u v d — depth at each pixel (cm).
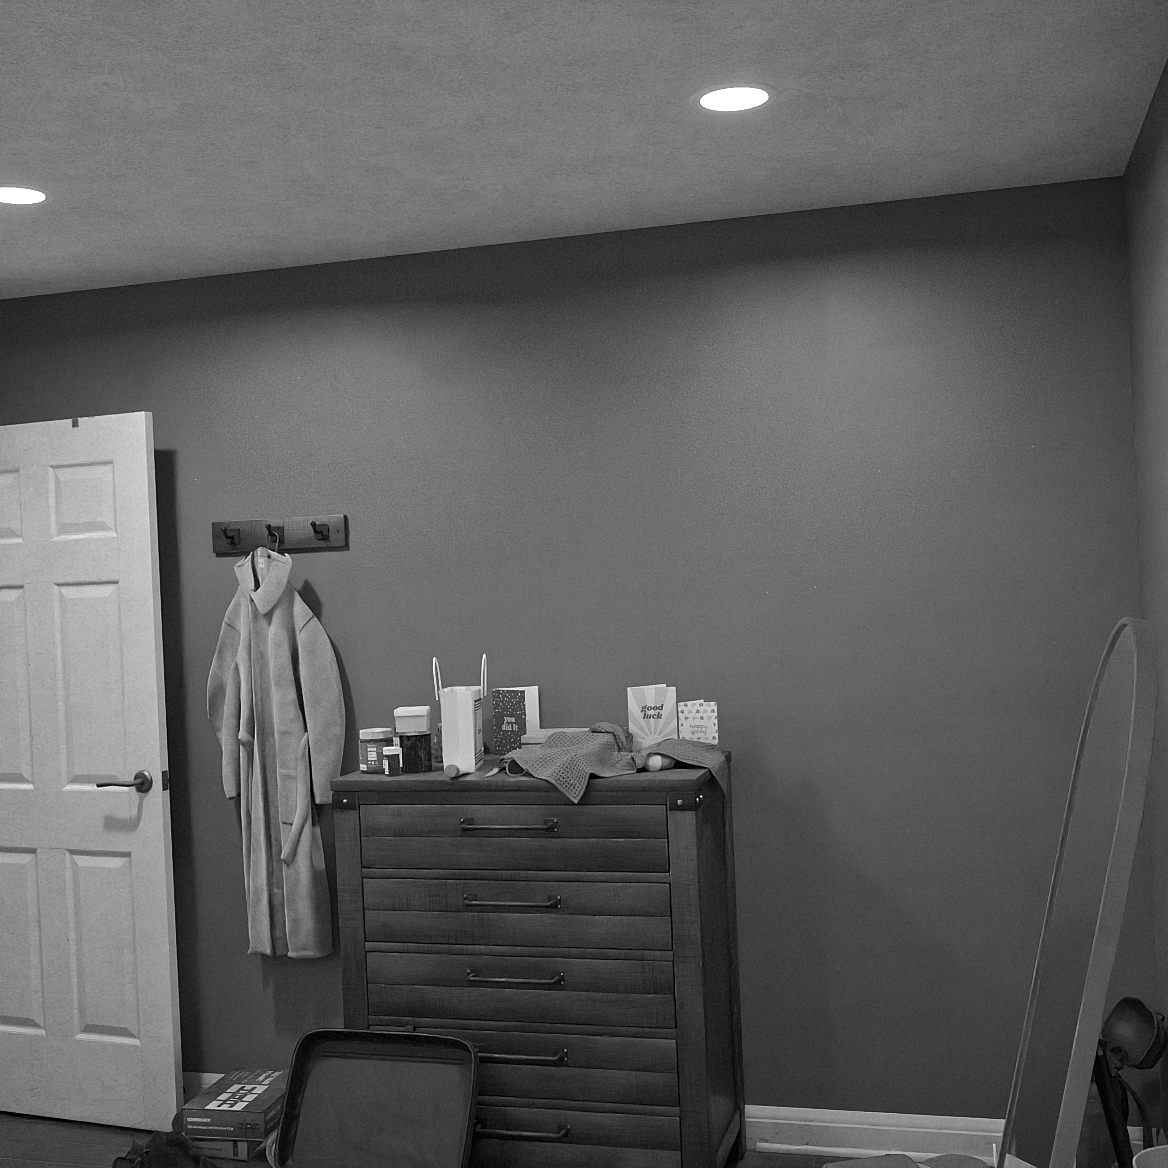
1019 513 352.4
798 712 367.9
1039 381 350.6
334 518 400.1
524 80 260.9
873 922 363.6
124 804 400.1
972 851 356.7
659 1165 326.9
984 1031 356.6
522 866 334.6
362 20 229.8
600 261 380.1
